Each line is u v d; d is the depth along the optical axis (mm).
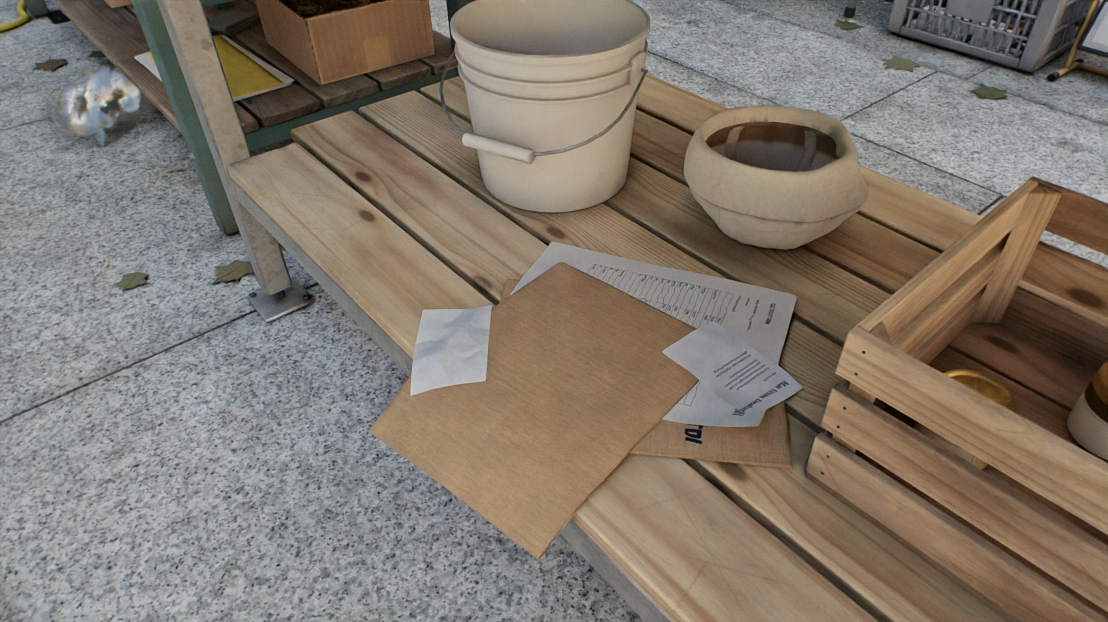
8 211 1377
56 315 1150
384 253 834
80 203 1398
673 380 671
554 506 577
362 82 1356
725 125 855
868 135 1604
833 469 567
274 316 1137
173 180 1462
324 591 800
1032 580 476
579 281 782
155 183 1453
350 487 903
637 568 537
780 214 745
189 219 1356
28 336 1113
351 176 965
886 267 813
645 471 603
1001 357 692
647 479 597
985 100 1737
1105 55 1738
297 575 814
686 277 795
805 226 755
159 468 925
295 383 1038
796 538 556
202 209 1381
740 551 548
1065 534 442
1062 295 670
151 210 1379
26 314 1152
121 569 820
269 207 910
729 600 518
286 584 806
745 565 539
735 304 758
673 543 553
